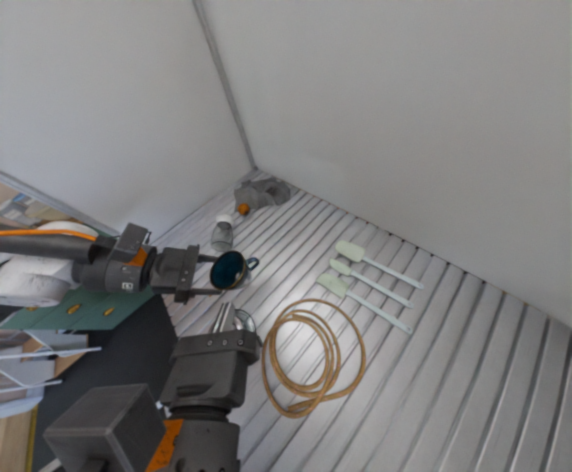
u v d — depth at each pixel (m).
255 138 0.658
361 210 0.502
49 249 0.169
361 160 0.386
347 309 0.388
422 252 0.424
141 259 0.224
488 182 0.245
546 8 0.125
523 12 0.136
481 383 0.271
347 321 0.384
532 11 0.132
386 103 0.274
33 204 0.751
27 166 0.353
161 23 0.373
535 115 0.172
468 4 0.156
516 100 0.176
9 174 0.340
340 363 0.328
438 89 0.218
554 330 0.282
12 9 0.242
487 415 0.248
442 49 0.191
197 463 0.098
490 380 0.270
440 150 0.264
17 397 1.043
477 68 0.181
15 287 0.158
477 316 0.324
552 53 0.139
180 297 0.252
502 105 0.186
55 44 0.293
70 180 0.417
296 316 0.394
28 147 0.340
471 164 0.246
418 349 0.318
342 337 0.359
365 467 0.255
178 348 0.178
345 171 0.444
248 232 0.600
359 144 0.362
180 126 0.526
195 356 0.169
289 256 0.505
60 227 0.207
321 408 0.301
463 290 0.356
